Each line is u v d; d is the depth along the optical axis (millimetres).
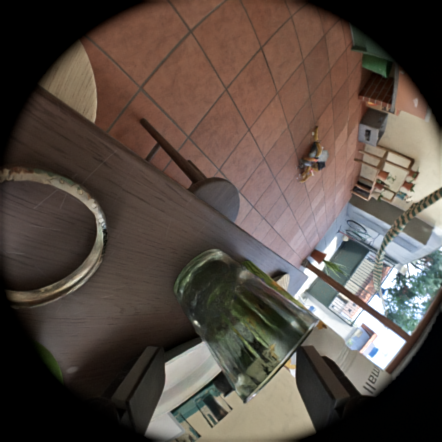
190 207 136
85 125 73
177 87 791
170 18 622
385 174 2958
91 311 122
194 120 927
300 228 2990
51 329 106
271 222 2143
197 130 968
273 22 894
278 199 1969
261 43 925
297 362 87
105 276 117
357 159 3079
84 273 102
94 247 101
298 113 1451
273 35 943
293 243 3149
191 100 863
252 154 1343
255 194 1632
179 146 948
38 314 96
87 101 285
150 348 86
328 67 1402
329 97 1636
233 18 764
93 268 96
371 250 7121
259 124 1236
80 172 80
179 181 1054
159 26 617
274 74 1095
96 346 142
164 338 212
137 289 142
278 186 1831
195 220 146
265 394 1160
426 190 2967
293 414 1104
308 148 1843
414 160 2678
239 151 1244
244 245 224
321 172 2397
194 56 762
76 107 280
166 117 832
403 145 2616
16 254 75
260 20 845
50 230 82
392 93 1824
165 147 678
